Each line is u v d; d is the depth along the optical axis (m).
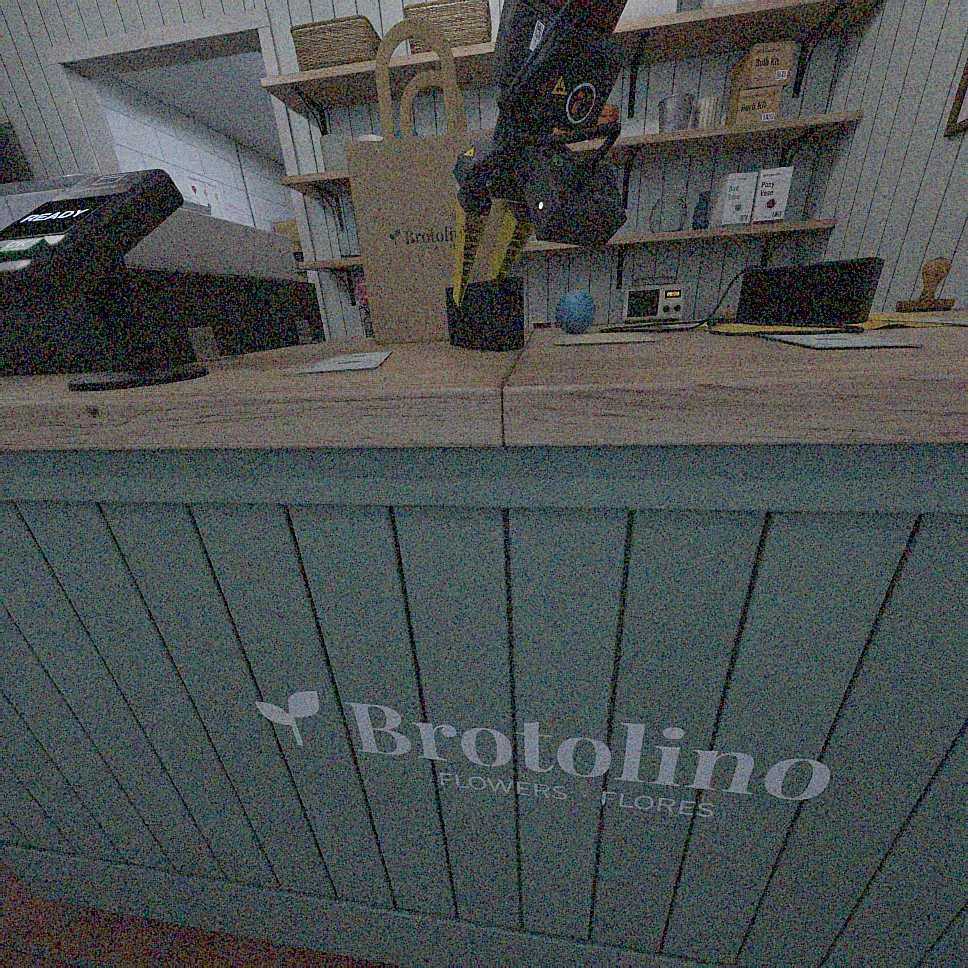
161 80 3.139
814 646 0.306
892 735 0.329
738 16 1.368
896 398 0.214
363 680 0.391
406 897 0.554
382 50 0.495
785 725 0.341
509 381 0.258
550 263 1.942
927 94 1.172
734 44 1.521
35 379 0.427
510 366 0.324
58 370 0.472
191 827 0.560
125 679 0.444
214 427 0.278
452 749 0.414
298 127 1.865
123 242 0.307
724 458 0.252
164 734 0.477
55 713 0.492
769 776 0.366
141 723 0.474
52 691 0.474
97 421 0.289
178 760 0.495
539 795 0.424
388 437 0.263
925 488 0.243
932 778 0.346
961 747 0.325
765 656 0.316
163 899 0.659
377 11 1.669
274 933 0.651
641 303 1.840
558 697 0.364
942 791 0.346
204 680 0.426
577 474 0.270
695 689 0.339
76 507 0.354
